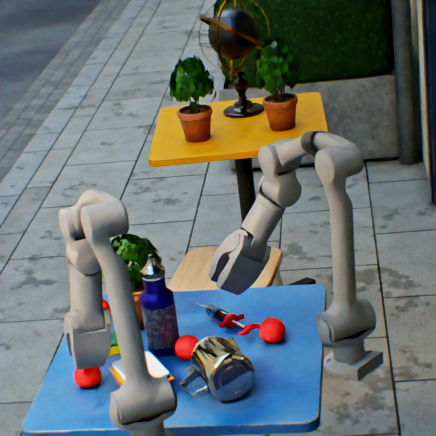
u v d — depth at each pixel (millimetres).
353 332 2271
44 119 6911
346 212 2165
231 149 3687
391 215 4922
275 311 2589
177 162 3675
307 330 2488
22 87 7688
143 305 2415
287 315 2565
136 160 5995
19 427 3652
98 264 2238
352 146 2129
